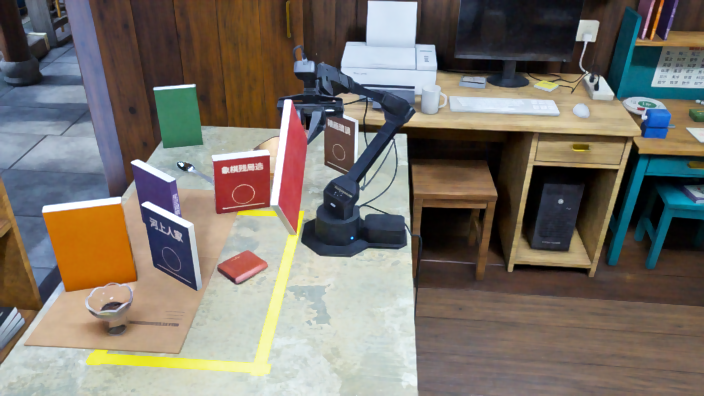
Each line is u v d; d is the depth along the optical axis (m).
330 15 2.916
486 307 2.616
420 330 2.494
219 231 1.789
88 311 1.499
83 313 1.493
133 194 1.953
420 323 2.528
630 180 2.657
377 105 2.505
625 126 2.413
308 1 2.890
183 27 2.746
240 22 2.713
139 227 1.801
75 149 3.765
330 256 1.701
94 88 2.980
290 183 1.221
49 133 3.940
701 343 2.465
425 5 2.859
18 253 1.728
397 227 1.731
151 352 1.393
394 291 1.583
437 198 2.541
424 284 2.737
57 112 4.210
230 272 1.604
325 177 2.071
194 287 1.563
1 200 1.637
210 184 2.021
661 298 2.686
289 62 2.791
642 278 2.799
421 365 2.336
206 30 2.744
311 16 2.926
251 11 2.684
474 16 2.630
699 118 2.728
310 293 1.571
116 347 1.401
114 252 1.532
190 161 2.151
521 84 2.750
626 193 2.693
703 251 2.980
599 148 2.464
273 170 2.014
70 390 1.303
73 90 4.538
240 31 2.734
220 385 1.318
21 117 4.132
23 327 1.777
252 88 2.871
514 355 2.389
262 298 1.553
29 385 1.314
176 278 1.599
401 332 1.458
